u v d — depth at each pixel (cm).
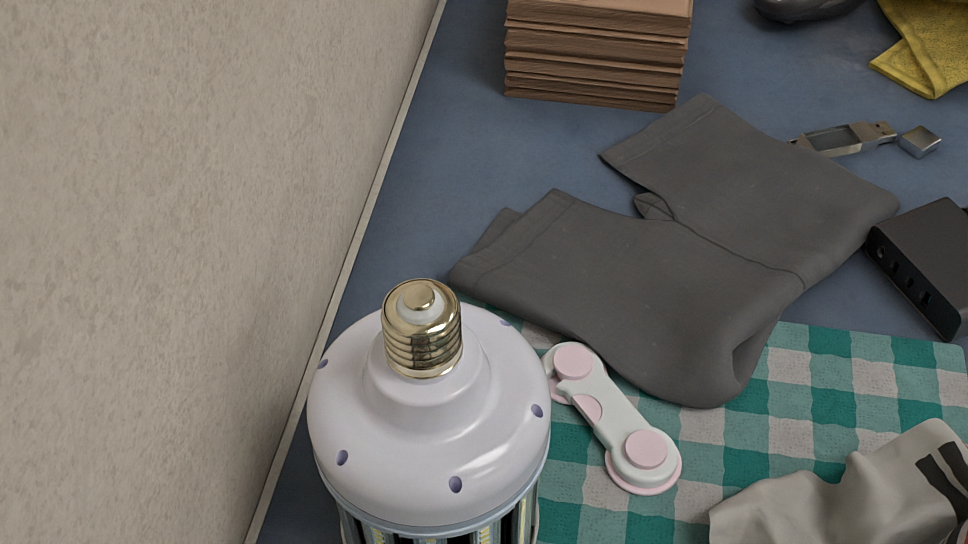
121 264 34.0
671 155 68.7
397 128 71.6
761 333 57.7
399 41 70.4
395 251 63.8
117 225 33.4
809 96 73.6
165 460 39.9
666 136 70.1
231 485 48.0
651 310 58.7
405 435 39.0
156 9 34.0
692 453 53.8
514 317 60.1
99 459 34.3
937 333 59.0
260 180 46.4
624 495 52.2
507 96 73.9
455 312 36.7
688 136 70.1
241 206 44.5
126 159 33.4
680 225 63.0
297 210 52.6
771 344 58.5
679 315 57.6
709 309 56.7
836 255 60.3
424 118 72.3
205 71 38.7
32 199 28.2
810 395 56.2
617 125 71.6
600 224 64.5
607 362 56.4
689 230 62.7
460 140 70.7
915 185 67.3
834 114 72.2
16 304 28.1
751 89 74.2
